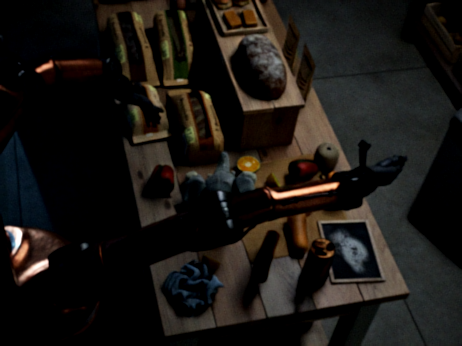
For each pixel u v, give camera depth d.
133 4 2.726
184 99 2.266
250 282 1.964
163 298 1.906
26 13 3.915
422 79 3.870
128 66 2.407
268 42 2.213
